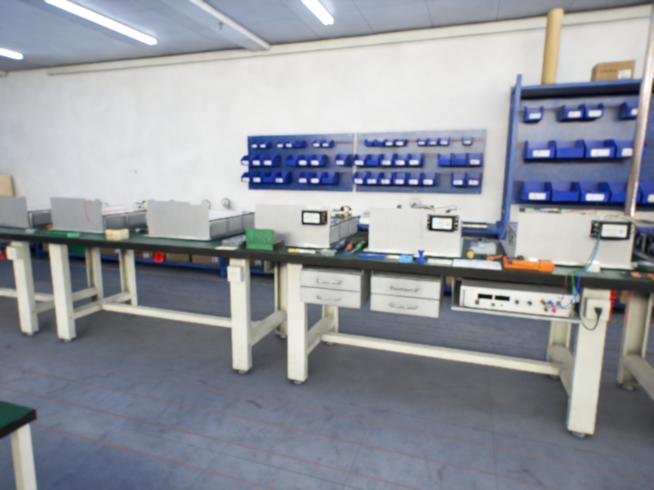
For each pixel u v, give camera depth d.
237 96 5.135
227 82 5.149
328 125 4.814
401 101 4.507
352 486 1.629
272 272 4.601
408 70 4.434
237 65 5.070
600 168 3.699
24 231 2.848
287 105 4.940
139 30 4.424
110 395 2.283
